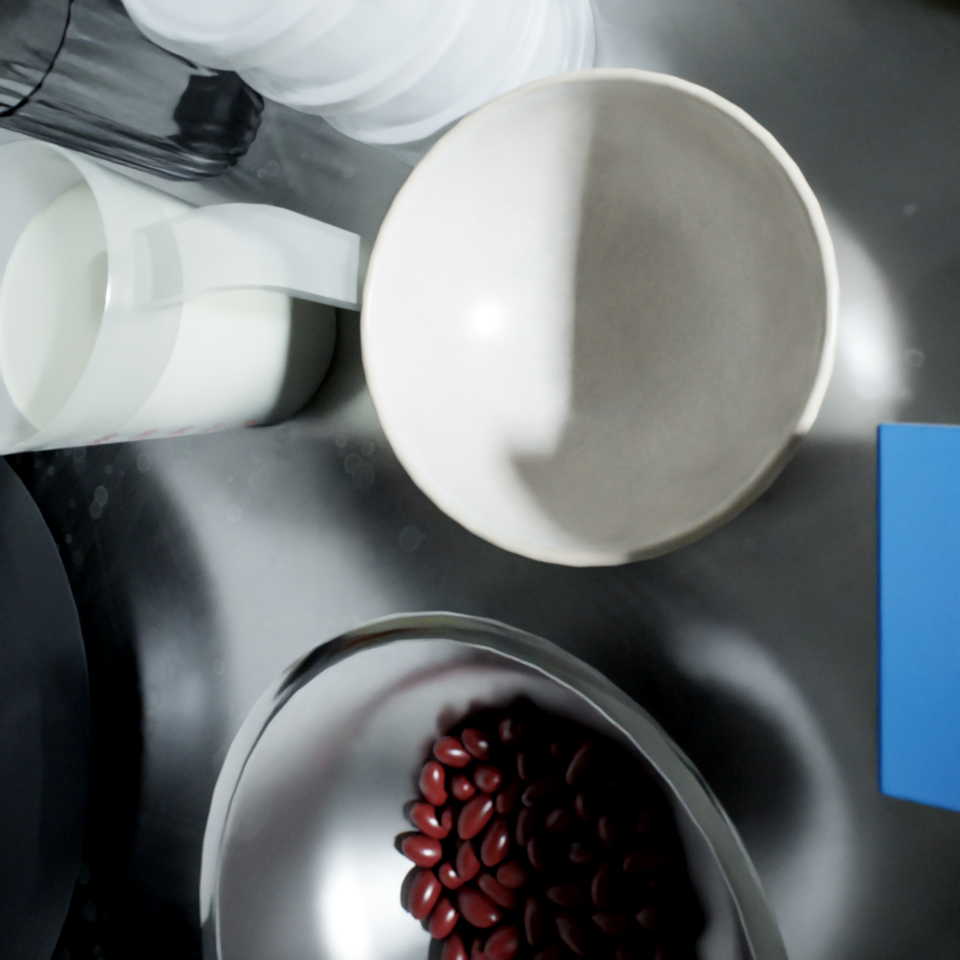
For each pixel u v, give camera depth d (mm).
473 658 278
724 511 220
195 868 352
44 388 305
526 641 233
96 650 392
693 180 269
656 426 277
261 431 366
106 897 371
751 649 269
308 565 347
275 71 390
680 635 279
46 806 343
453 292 296
